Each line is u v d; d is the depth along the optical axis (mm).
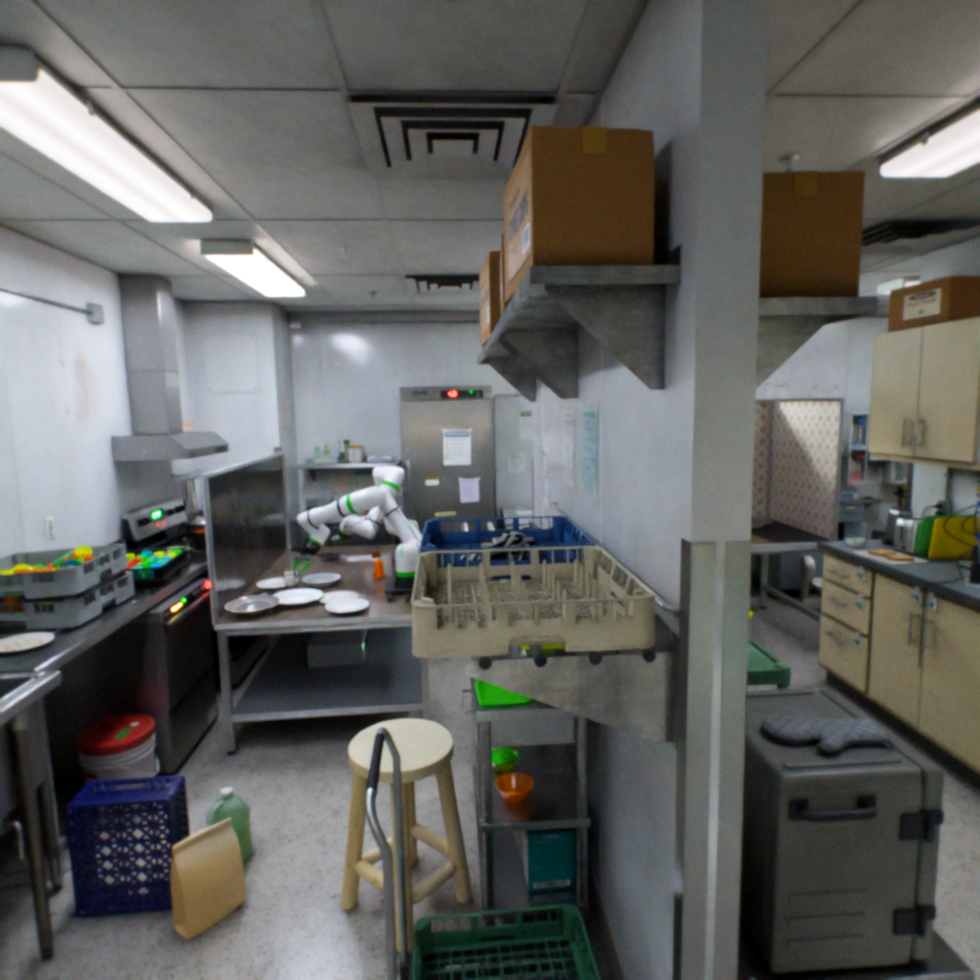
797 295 1358
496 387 5896
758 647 2307
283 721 3722
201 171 2355
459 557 2059
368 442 5886
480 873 2233
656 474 1451
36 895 2071
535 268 1248
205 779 3144
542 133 1251
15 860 2593
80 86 1746
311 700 3464
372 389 5828
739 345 1212
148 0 1389
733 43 1143
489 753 2003
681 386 1282
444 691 4079
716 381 1217
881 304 5893
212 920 2241
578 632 1287
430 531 2207
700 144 1161
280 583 3993
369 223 3058
